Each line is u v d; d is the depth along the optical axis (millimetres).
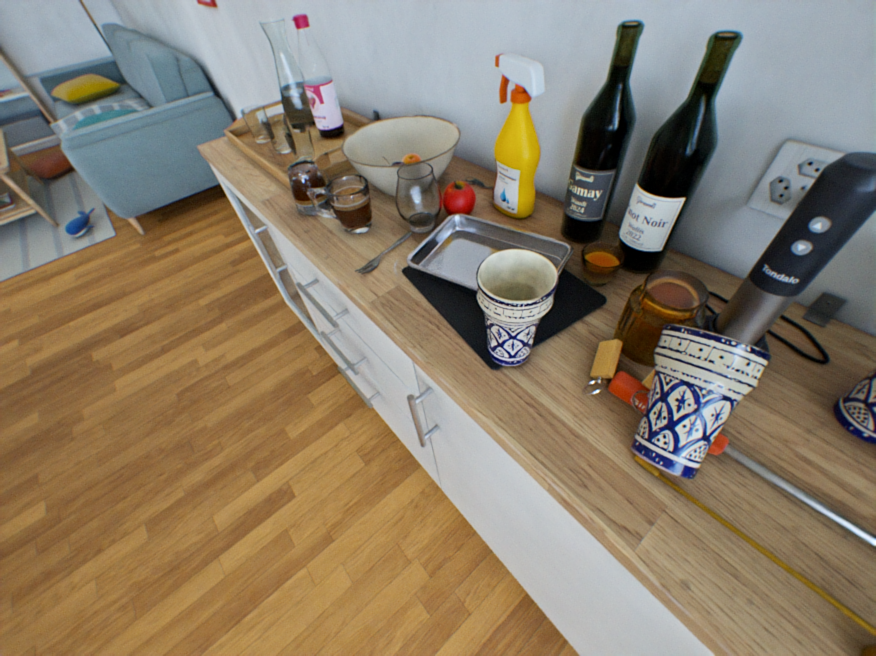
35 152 3542
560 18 570
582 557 460
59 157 3063
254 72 1685
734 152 493
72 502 1261
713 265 590
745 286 415
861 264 455
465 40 724
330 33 1062
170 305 1894
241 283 1962
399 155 877
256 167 972
